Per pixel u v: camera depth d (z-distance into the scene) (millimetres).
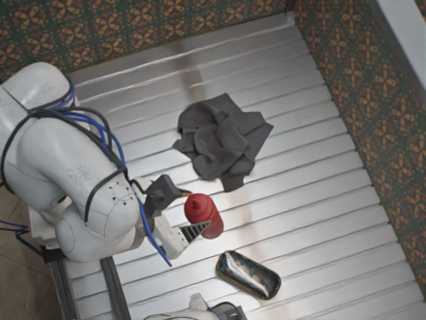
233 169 1111
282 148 1145
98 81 1218
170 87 1194
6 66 1116
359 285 1056
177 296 1060
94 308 1058
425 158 888
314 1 1101
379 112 992
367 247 1078
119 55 1215
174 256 613
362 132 1087
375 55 937
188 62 1212
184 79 1199
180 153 1148
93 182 485
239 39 1235
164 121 1171
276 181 1124
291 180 1123
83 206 488
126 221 498
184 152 1141
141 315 1051
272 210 1106
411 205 985
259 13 1225
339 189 1115
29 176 508
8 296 1913
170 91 1192
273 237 1101
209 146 1149
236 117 1164
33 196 531
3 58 1086
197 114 1171
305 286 1059
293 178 1125
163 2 1078
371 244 1079
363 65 992
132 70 1219
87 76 1208
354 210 1102
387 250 1075
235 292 1059
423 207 944
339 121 1159
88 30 1090
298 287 1058
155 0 1063
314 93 1181
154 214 589
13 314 1894
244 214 1105
